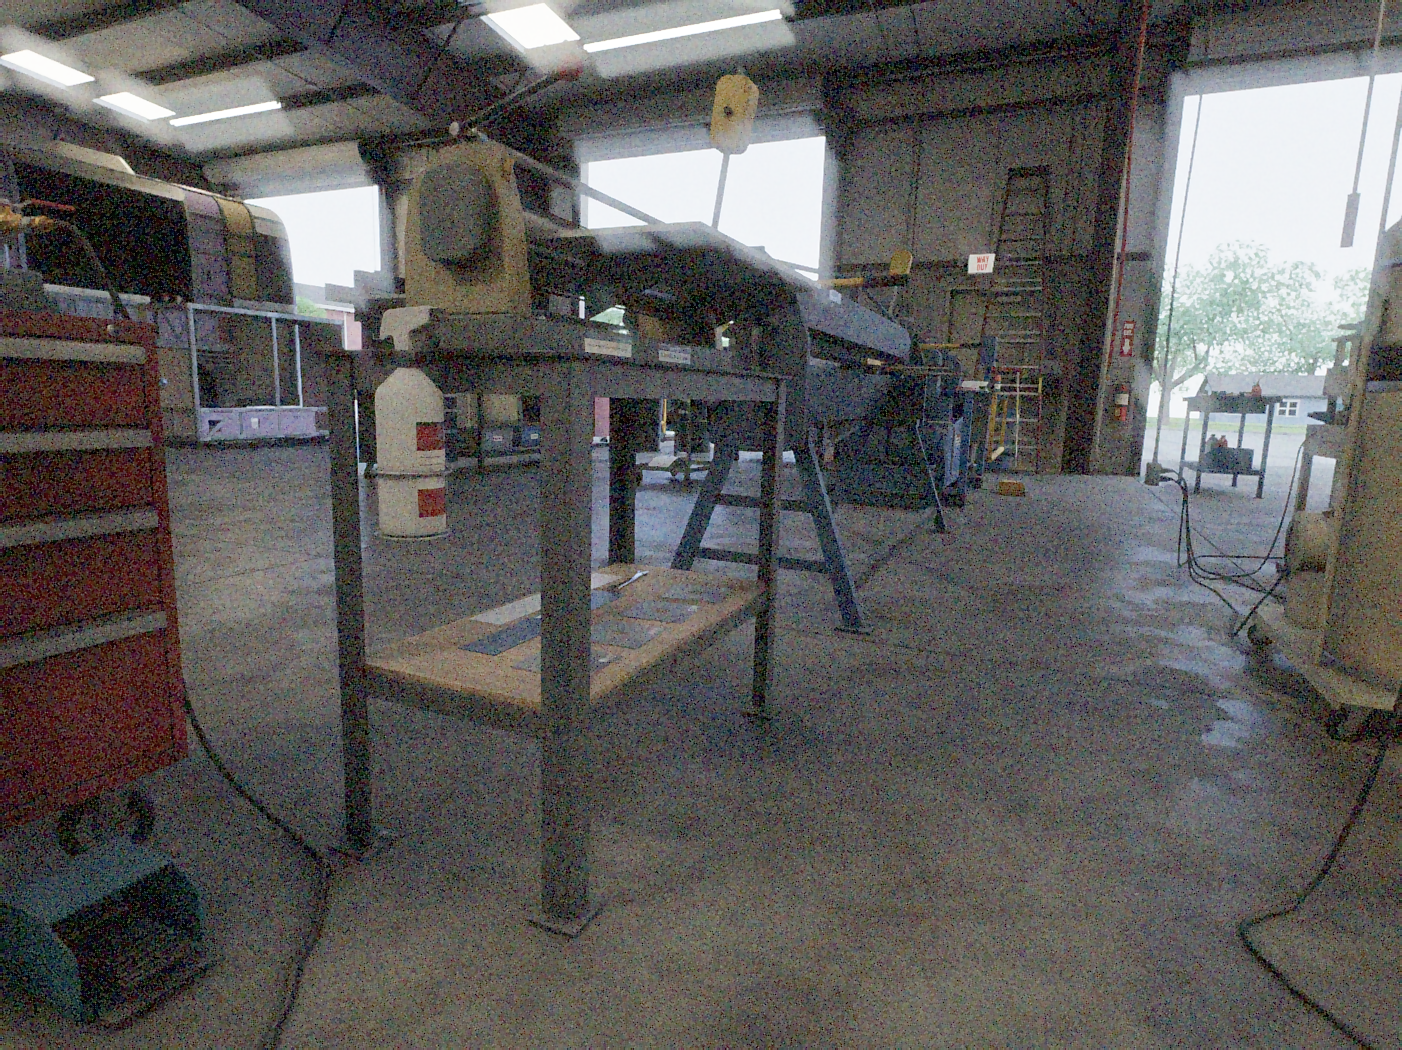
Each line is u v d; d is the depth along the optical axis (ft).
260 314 28.820
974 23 27.547
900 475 18.257
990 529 15.547
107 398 3.621
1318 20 24.063
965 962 3.466
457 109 32.306
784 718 6.052
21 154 29.338
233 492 17.545
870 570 9.468
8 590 3.339
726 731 5.785
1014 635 8.421
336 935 3.516
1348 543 6.320
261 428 29.272
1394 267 5.892
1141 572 11.877
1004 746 5.673
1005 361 30.933
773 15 26.700
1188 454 44.518
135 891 3.558
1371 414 6.127
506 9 27.919
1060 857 4.296
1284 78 26.267
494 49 31.900
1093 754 5.586
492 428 23.754
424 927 3.586
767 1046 2.984
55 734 3.551
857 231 32.683
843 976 3.359
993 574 11.424
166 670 3.986
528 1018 3.083
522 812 4.589
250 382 38.051
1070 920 3.771
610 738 5.609
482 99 33.580
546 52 31.676
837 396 11.839
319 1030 2.996
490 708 3.673
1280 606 10.040
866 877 4.062
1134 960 3.510
